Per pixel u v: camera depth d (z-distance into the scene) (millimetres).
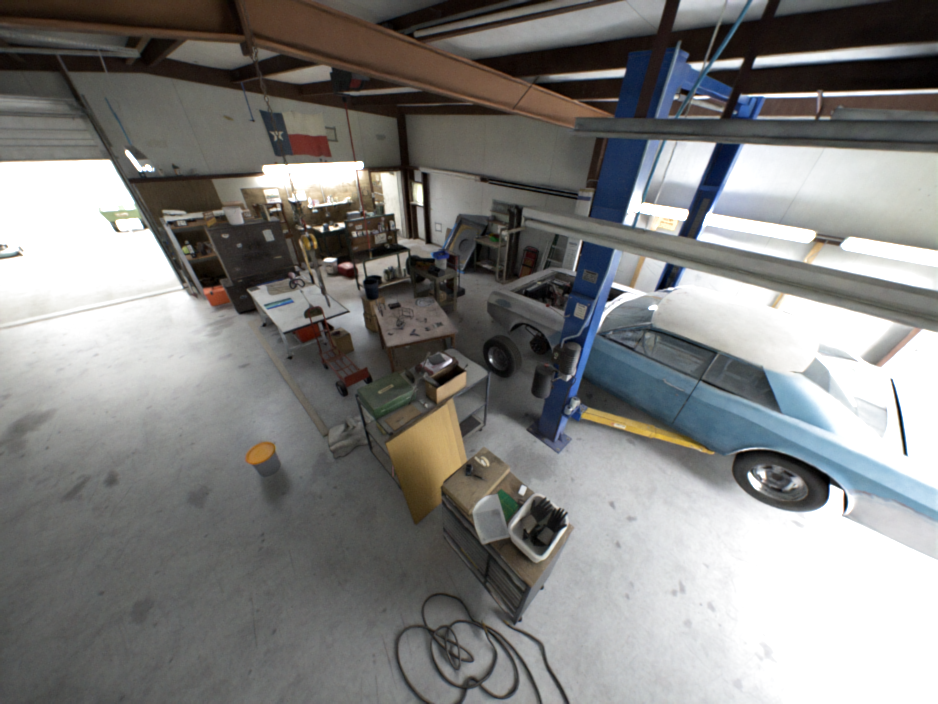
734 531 3057
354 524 2990
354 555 2776
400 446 2665
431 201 9397
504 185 6931
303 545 2827
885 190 3600
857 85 2647
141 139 5739
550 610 2504
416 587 2598
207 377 4611
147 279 7289
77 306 6168
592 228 1631
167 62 5494
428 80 2926
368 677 2167
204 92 6019
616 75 3580
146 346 5179
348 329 5815
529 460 3636
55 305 6171
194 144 6228
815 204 4024
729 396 2872
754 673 2249
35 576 2574
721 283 5062
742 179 4410
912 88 2443
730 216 4667
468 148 7626
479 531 2011
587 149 5705
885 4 1777
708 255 1321
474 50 3278
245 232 5561
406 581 2630
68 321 5717
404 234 10506
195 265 6916
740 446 2920
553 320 3967
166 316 5974
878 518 2405
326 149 7777
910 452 2359
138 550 2752
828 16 1921
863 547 2976
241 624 2372
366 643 2308
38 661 2178
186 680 2127
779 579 2735
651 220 5432
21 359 4803
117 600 2465
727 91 2770
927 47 2145
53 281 7037
